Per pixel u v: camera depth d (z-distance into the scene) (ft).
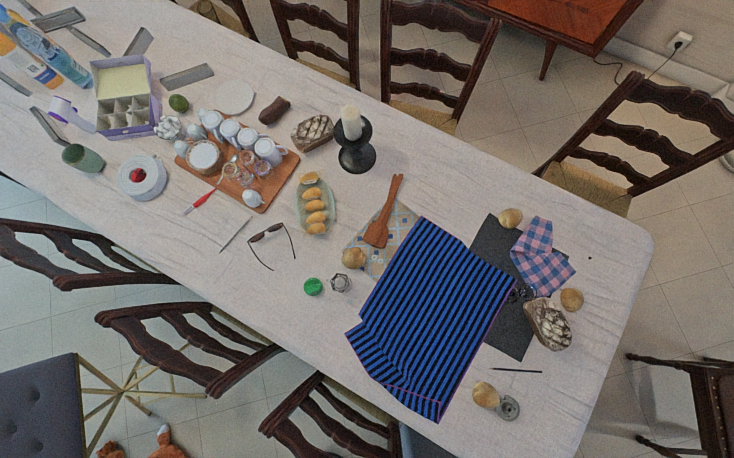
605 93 6.846
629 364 5.645
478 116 6.809
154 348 3.016
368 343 3.446
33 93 4.296
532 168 6.513
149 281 4.156
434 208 3.779
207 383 2.866
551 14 5.615
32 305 6.179
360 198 3.833
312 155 3.977
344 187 3.871
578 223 3.654
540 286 3.512
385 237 3.648
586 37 5.683
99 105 3.985
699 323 5.763
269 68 4.226
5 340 6.045
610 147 6.567
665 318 5.799
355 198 3.835
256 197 3.647
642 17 6.222
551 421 3.220
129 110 3.981
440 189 3.829
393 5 3.760
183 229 3.804
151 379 5.815
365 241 3.631
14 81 4.146
